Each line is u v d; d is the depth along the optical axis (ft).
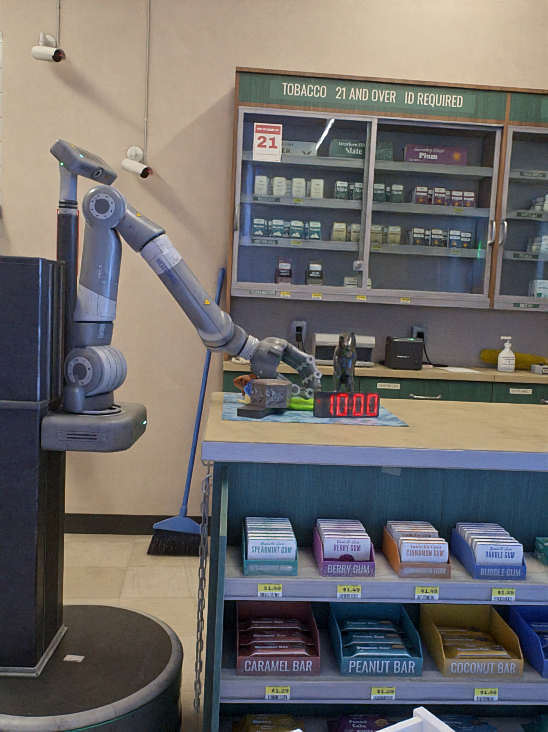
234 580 3.902
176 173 10.526
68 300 5.901
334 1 10.436
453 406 6.137
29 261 5.122
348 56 10.535
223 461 4.217
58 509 5.802
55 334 5.555
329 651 4.260
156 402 10.868
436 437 4.647
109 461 10.911
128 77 10.329
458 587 4.020
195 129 10.479
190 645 7.663
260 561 3.977
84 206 5.282
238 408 5.034
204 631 7.995
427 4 10.542
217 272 10.727
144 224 5.337
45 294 5.261
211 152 10.532
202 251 10.677
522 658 4.071
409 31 10.564
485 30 10.647
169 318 10.746
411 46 10.589
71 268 5.887
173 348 10.800
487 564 4.111
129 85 10.342
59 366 5.645
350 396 5.208
